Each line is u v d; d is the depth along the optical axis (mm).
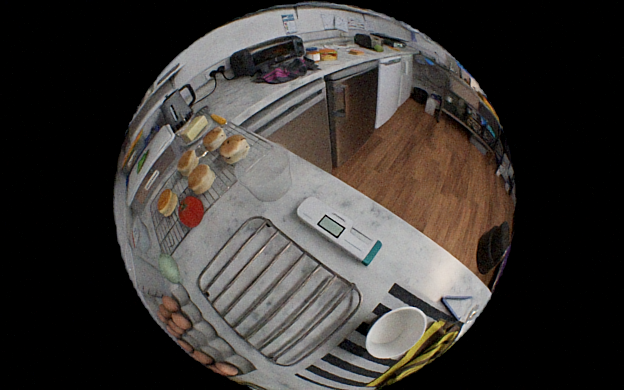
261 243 326
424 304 231
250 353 212
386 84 1272
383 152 1573
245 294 265
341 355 206
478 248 958
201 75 657
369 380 151
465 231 1101
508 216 967
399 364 162
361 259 277
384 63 1118
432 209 1250
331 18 893
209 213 371
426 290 245
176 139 587
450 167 1425
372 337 213
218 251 305
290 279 290
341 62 770
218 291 282
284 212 353
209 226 355
